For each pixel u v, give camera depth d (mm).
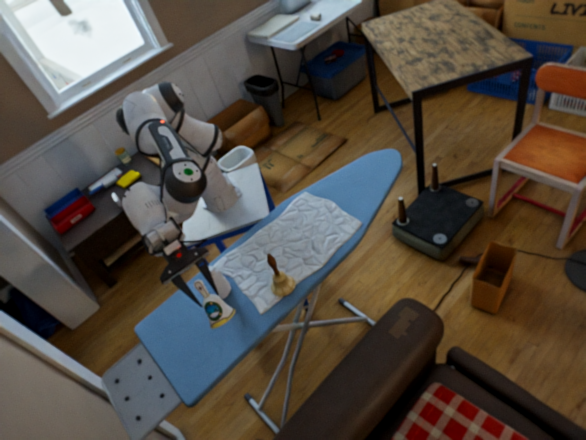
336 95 3594
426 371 1524
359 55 3521
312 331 2119
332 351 2012
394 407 1426
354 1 3185
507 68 2007
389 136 3071
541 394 1631
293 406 1877
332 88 3536
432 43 2335
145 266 2814
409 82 2112
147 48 2960
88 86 2800
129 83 2917
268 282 1300
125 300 2641
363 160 1596
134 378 1218
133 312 2550
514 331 1835
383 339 1346
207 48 3187
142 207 940
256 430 1847
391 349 1314
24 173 2684
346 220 1395
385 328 1371
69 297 2477
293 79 3908
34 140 2655
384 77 3688
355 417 1210
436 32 2416
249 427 1864
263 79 3450
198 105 3350
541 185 2362
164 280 920
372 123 3245
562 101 2703
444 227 2183
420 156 2343
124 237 2670
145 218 937
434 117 3082
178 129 1395
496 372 1352
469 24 2376
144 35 2908
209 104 3415
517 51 2043
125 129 1206
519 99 2144
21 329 1185
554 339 1762
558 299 1878
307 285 1252
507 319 1881
